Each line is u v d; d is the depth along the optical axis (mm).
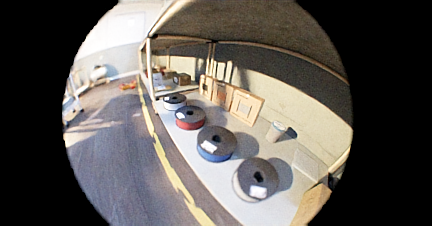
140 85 1667
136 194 350
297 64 463
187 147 494
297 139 609
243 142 558
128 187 364
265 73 695
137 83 1776
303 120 543
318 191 171
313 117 470
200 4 179
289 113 630
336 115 306
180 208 352
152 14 1837
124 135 663
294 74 510
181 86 1226
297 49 346
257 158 394
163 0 1583
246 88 894
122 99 1160
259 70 727
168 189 425
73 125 526
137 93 1350
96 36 1065
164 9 199
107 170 388
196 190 446
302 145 575
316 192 179
